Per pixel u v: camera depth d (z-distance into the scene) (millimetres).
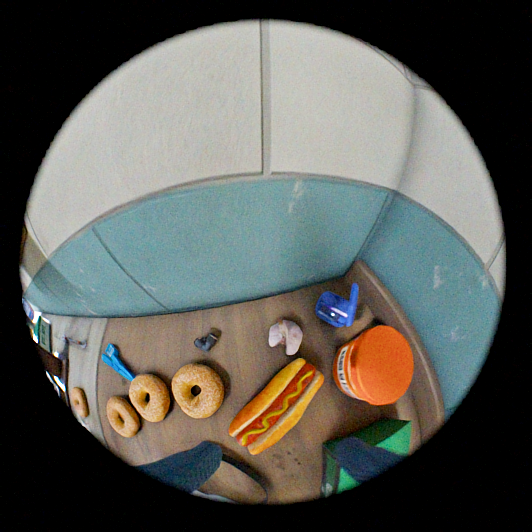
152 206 100
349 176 123
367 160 108
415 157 86
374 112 61
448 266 79
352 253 244
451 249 72
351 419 92
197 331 213
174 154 76
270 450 73
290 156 101
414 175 103
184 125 62
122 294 168
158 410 86
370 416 84
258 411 99
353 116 70
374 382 85
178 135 66
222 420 108
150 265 147
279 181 117
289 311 244
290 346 164
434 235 99
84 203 58
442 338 73
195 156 83
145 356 162
